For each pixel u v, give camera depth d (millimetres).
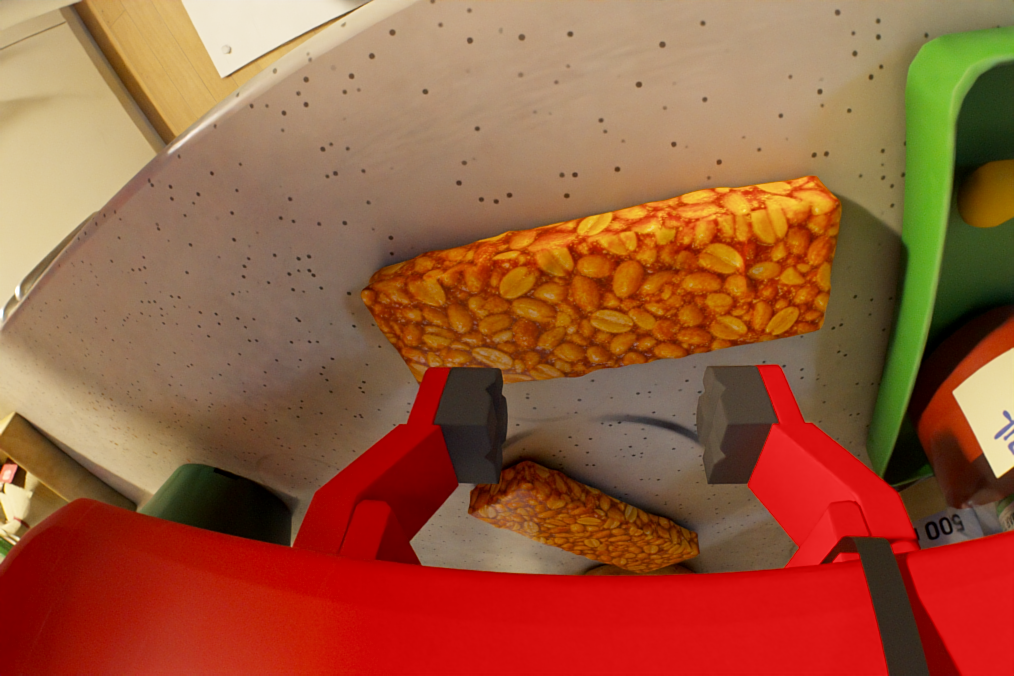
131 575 50
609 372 153
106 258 132
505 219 116
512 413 172
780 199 93
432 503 87
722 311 113
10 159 525
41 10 275
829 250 96
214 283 137
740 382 82
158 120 891
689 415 166
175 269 134
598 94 92
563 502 188
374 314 123
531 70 89
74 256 131
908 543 51
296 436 198
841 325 130
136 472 262
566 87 91
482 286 114
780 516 77
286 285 136
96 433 230
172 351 164
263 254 128
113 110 742
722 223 96
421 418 83
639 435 176
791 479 72
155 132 909
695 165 101
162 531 57
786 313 111
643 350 125
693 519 227
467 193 112
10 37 486
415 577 51
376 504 68
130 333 159
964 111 75
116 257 131
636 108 93
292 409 183
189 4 693
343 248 126
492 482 92
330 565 53
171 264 132
